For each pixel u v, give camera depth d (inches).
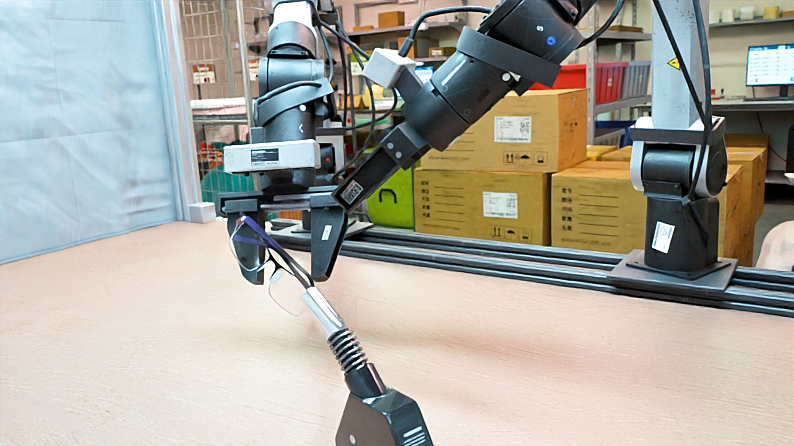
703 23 26.60
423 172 110.65
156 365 26.22
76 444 20.66
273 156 24.58
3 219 43.39
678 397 21.52
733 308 28.69
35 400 23.78
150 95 51.50
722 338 25.85
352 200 23.27
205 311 32.19
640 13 230.76
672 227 30.16
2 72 42.57
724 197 84.42
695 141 28.66
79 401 23.52
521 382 23.13
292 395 23.10
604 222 94.06
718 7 216.49
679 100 29.13
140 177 51.71
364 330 28.67
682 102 29.06
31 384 25.12
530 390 22.53
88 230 48.43
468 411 21.36
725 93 220.58
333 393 23.08
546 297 31.54
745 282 31.41
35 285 38.16
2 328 31.37
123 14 49.28
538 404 21.56
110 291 36.23
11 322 32.13
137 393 23.90
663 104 29.72
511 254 38.12
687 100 28.88
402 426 12.45
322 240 25.88
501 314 29.66
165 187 53.30
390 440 12.39
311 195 26.19
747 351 24.60
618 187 91.87
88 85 47.37
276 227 48.54
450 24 258.82
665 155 30.17
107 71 48.36
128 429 21.40
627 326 27.54
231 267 39.67
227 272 38.66
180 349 27.69
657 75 29.60
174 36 51.32
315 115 27.65
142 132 51.39
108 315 32.37
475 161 104.53
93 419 22.17
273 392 23.40
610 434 19.59
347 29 305.88
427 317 29.79
